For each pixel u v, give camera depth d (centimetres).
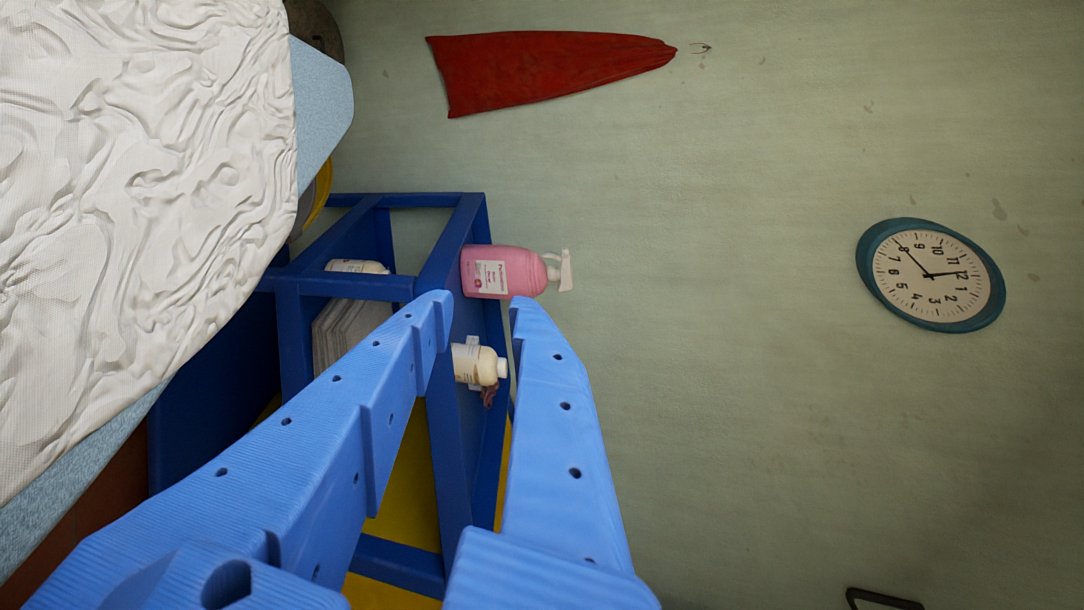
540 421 5.8
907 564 84.8
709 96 103.9
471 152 122.3
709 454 97.2
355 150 134.8
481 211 113.1
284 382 78.6
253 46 39.0
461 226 93.1
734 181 100.6
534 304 8.7
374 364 7.1
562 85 111.2
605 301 107.2
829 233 93.8
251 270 34.3
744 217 99.2
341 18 141.2
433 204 114.7
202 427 95.6
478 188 120.6
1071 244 81.6
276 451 5.6
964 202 87.1
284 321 79.8
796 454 92.1
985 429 83.0
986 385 83.6
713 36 104.9
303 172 43.2
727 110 102.4
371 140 133.2
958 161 88.0
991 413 83.0
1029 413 81.3
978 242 85.9
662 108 107.1
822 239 94.1
